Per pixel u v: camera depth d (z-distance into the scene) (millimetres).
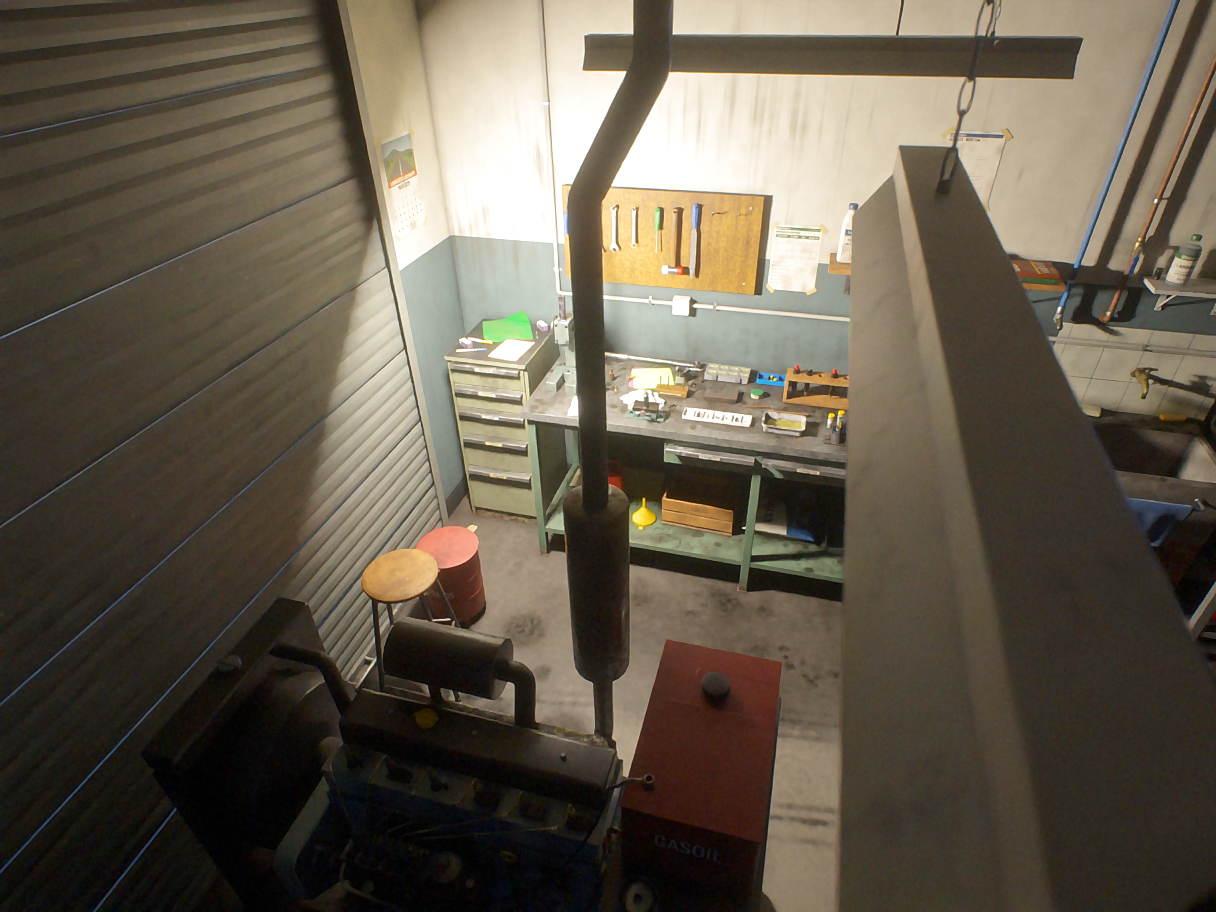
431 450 3556
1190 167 2629
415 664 1948
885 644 301
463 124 3263
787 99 2855
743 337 3487
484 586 3609
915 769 246
